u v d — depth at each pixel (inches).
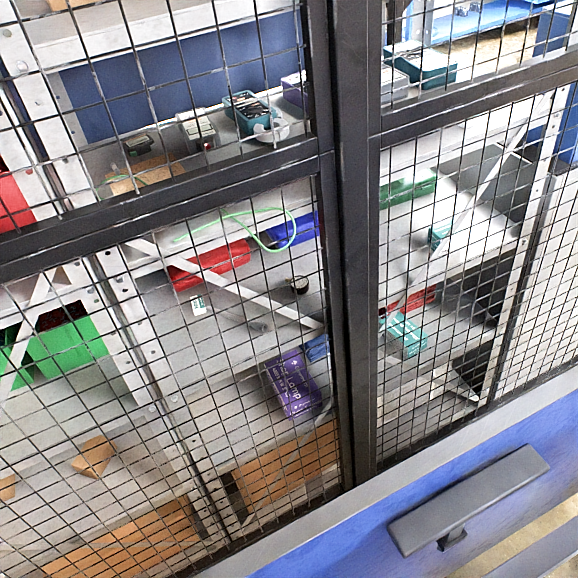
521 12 165.31
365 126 28.99
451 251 45.39
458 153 36.15
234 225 31.13
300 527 21.22
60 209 25.60
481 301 59.33
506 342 55.68
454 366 71.13
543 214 45.50
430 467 22.52
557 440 29.06
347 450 52.74
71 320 28.86
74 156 24.40
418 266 40.66
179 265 30.78
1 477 34.80
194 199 27.43
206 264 44.86
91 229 25.80
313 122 28.36
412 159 34.51
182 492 45.83
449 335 54.82
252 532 55.95
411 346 51.98
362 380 44.97
